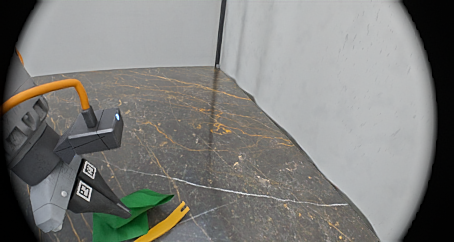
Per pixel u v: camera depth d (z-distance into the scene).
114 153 0.452
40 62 0.872
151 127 0.550
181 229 0.328
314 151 0.502
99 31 0.913
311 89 0.491
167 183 0.403
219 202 0.381
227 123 0.609
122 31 0.956
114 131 0.166
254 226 0.347
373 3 0.306
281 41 0.573
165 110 0.630
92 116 0.162
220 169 0.451
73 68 0.962
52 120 0.519
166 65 1.152
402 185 0.300
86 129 0.162
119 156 0.447
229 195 0.397
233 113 0.663
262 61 0.683
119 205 0.249
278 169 0.472
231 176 0.438
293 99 0.561
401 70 0.289
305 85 0.510
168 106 0.653
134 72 0.857
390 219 0.315
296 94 0.546
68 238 0.279
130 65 1.074
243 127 0.601
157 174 0.419
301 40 0.498
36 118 0.143
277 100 0.626
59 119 0.528
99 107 0.602
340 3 0.369
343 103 0.406
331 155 0.448
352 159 0.400
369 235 0.340
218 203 0.379
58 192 0.159
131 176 0.405
